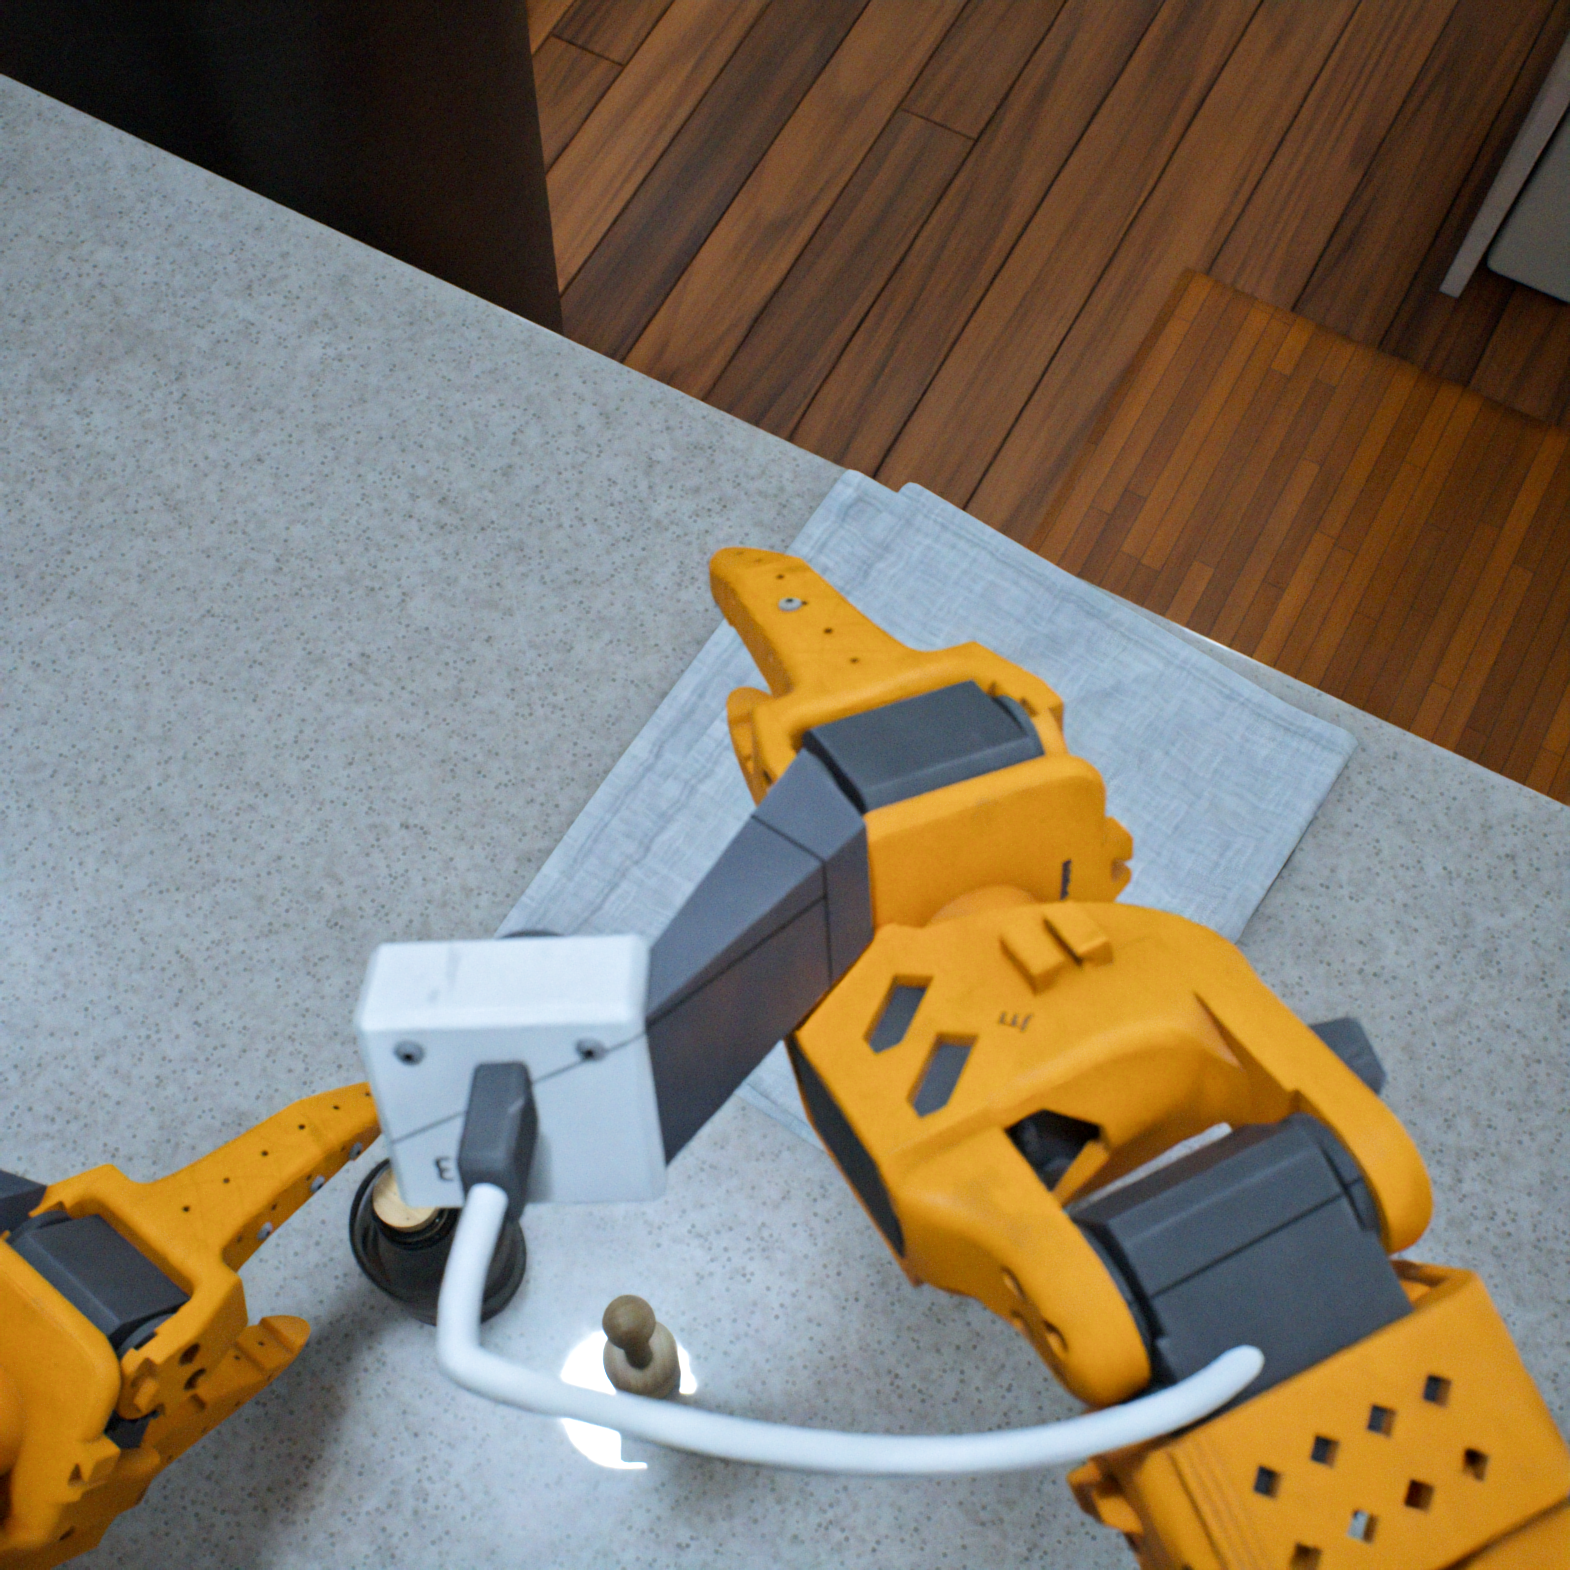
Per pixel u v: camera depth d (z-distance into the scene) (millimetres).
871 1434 537
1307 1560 247
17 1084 573
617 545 642
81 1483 362
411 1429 537
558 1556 525
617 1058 246
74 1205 392
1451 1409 243
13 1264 369
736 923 261
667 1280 552
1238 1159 251
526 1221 559
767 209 1826
